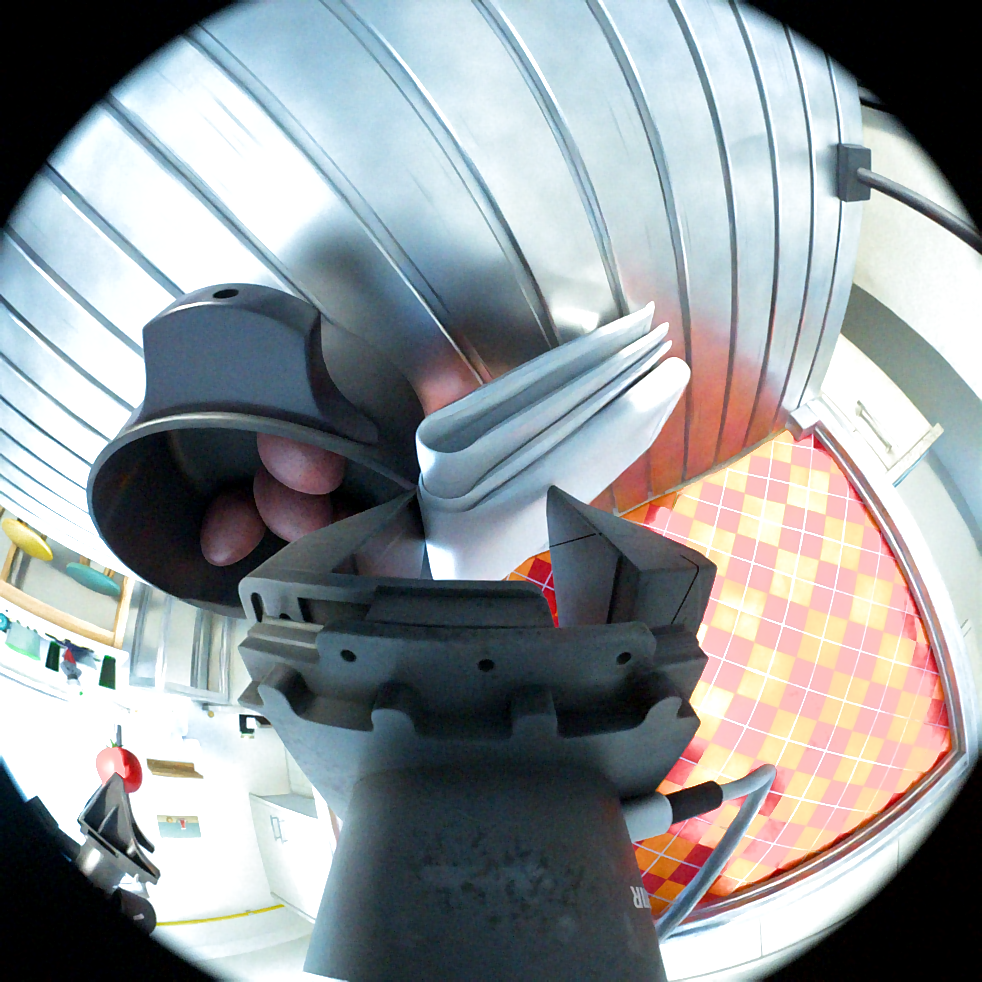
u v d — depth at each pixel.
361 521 0.084
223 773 1.071
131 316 0.107
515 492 0.114
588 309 0.202
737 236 0.154
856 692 0.196
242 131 0.061
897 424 0.403
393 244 0.152
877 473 0.247
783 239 0.148
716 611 0.350
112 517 0.114
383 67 0.058
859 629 0.230
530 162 0.117
